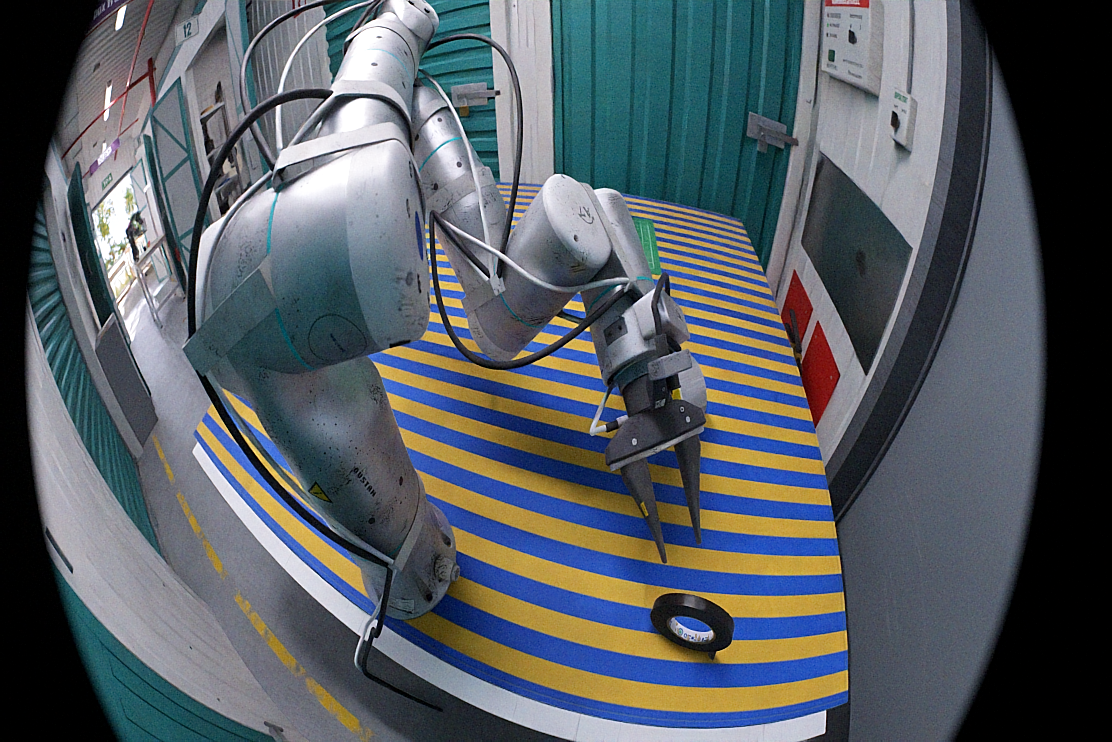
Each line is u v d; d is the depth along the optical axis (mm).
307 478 249
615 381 426
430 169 425
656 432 375
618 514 491
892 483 568
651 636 371
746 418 580
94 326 991
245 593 971
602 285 383
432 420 621
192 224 2335
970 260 258
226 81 2619
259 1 1179
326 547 452
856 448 678
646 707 313
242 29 1006
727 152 1137
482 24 1160
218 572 990
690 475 368
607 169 1353
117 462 792
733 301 817
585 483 529
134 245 1952
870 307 644
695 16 916
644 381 383
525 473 546
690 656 344
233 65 1303
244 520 460
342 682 849
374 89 250
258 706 578
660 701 315
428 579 401
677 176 1276
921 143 339
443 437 596
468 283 447
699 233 1066
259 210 171
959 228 269
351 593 410
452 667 360
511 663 364
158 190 2426
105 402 908
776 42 832
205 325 152
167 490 1190
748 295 834
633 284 380
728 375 653
